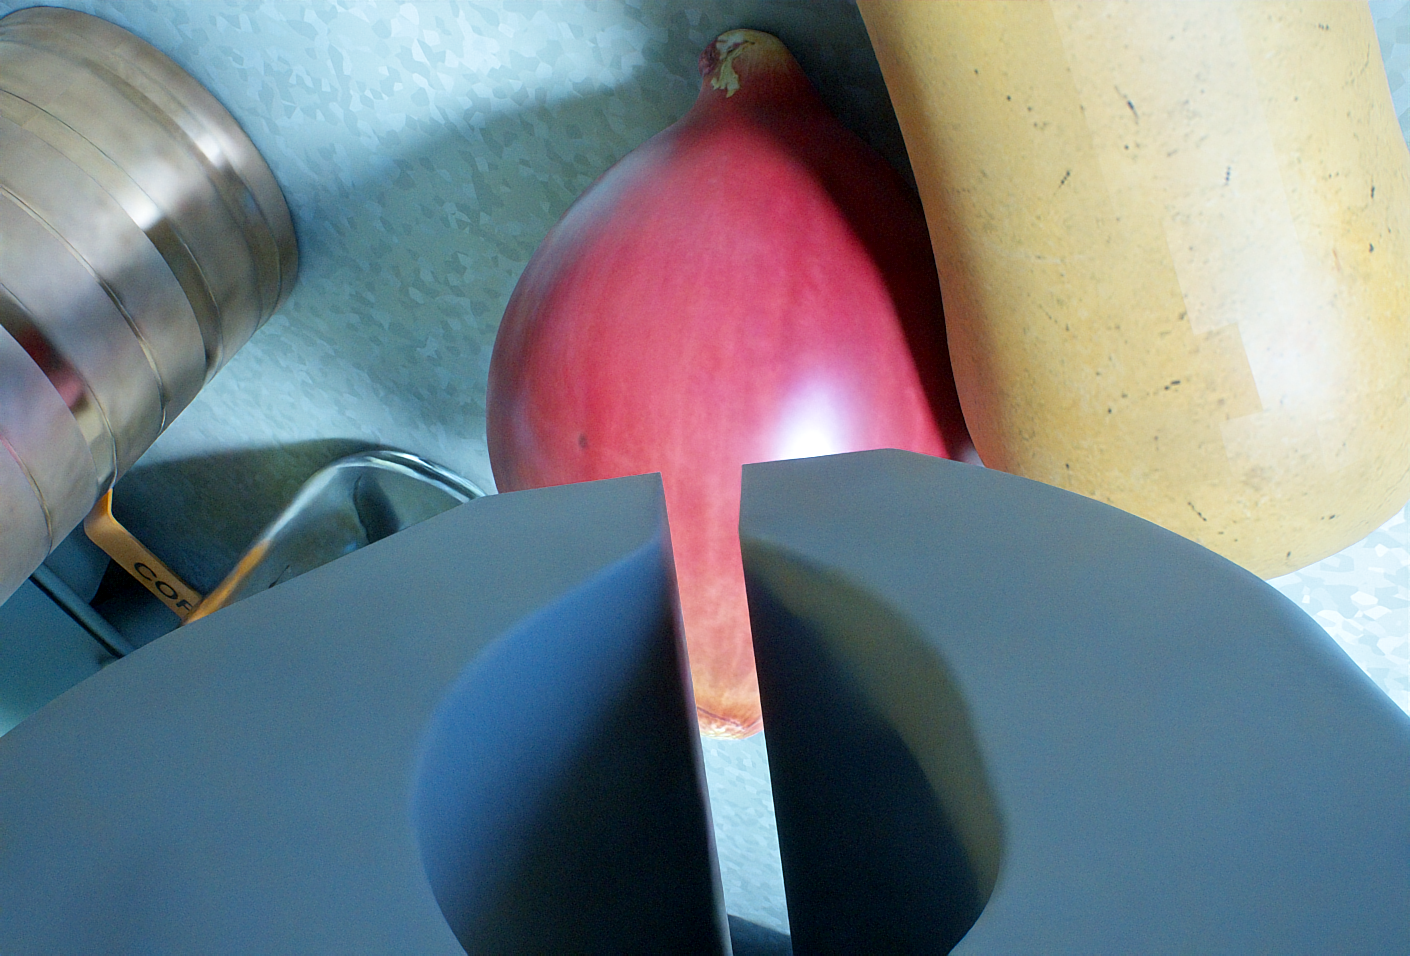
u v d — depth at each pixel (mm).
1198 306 169
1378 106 170
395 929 59
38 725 79
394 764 70
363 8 266
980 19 159
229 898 62
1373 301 172
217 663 84
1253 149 162
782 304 200
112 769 73
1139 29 155
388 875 62
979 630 75
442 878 71
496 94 266
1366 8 168
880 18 169
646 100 253
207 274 295
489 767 80
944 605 79
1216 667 69
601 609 93
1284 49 159
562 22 249
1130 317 172
